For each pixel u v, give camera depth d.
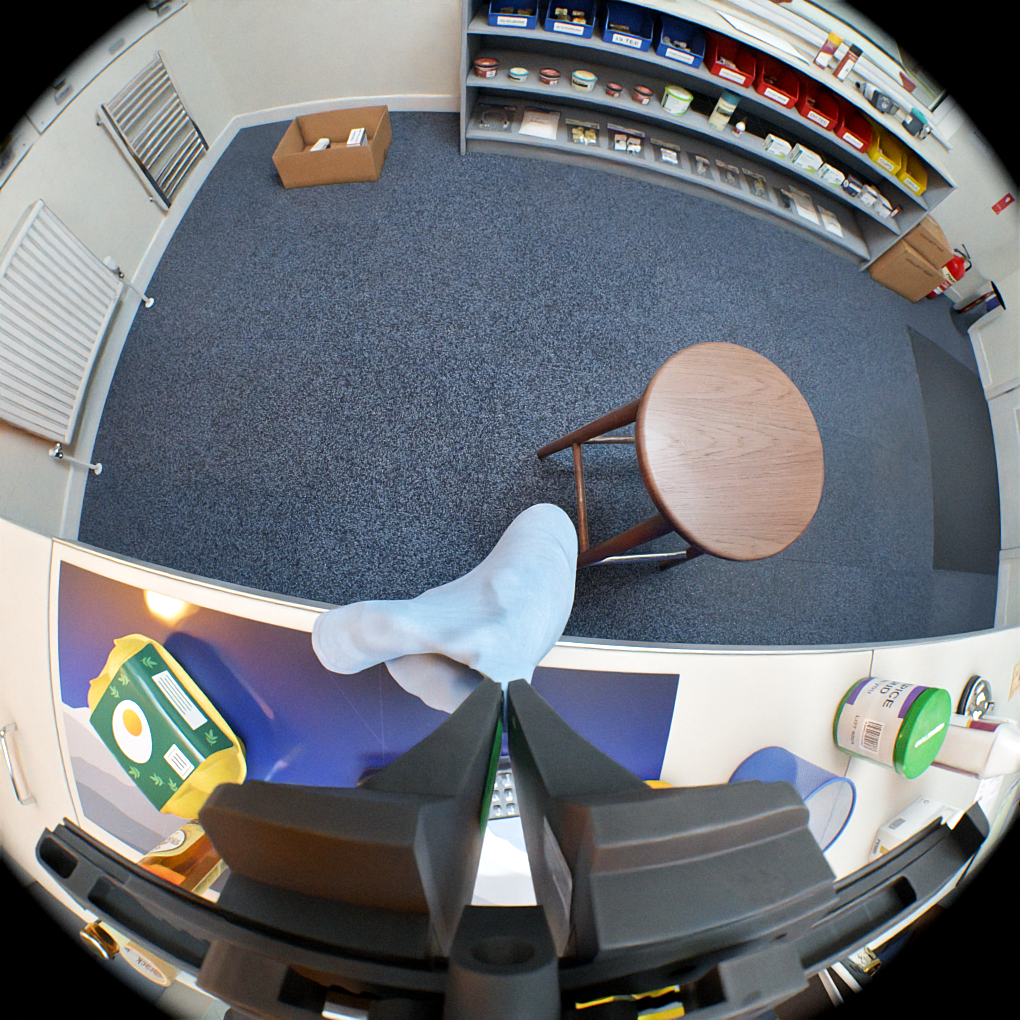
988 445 1.509
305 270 1.393
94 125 0.635
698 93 1.200
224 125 1.396
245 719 0.311
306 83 1.316
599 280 1.437
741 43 0.848
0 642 0.291
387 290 1.392
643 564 1.306
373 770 0.303
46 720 0.286
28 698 0.287
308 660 0.323
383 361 1.355
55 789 0.270
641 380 1.389
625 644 0.350
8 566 0.308
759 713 0.334
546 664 0.333
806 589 1.321
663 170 1.420
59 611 0.308
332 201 1.444
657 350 1.409
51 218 0.637
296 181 1.412
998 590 1.377
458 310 1.392
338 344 1.356
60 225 0.694
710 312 1.448
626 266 1.454
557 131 1.416
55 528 1.092
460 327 1.383
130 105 0.743
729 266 1.490
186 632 0.318
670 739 0.328
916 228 1.139
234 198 1.439
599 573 1.296
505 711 0.103
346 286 1.389
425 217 1.445
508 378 1.366
